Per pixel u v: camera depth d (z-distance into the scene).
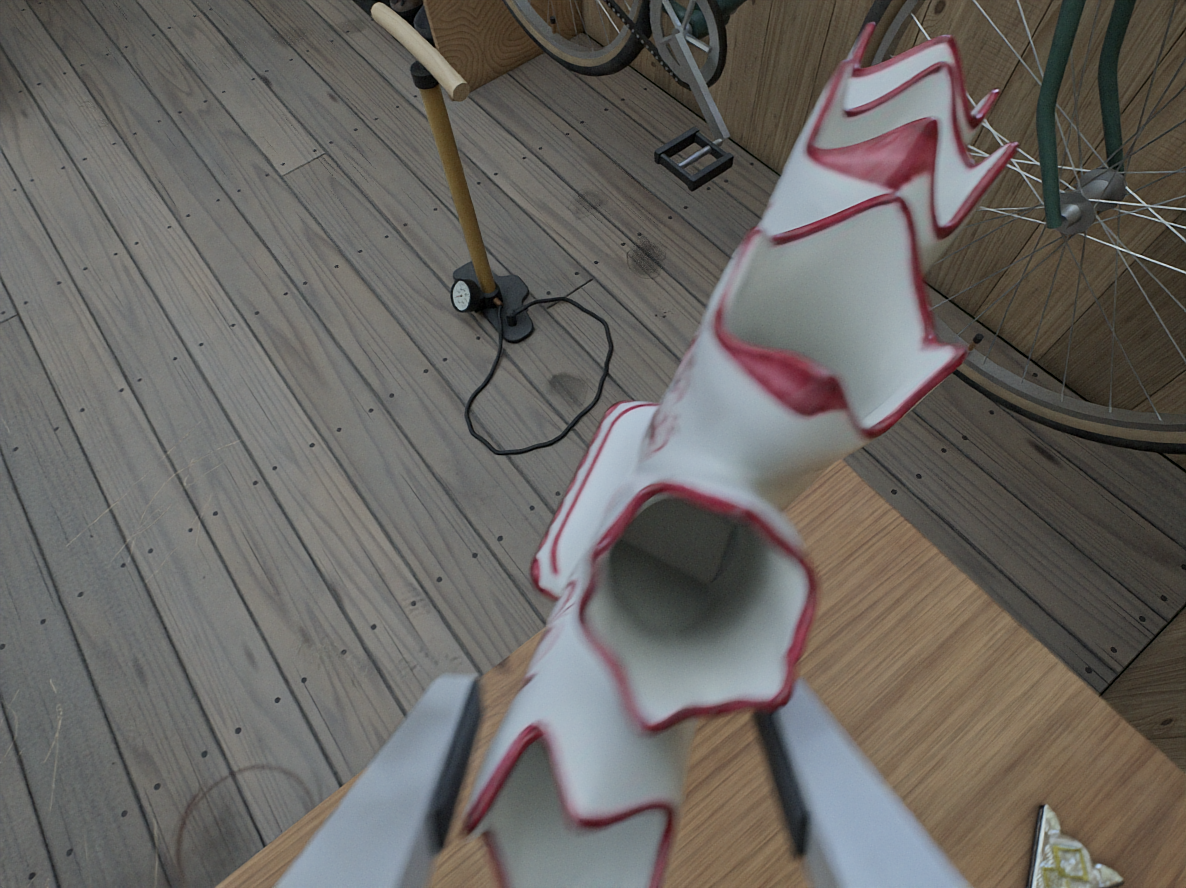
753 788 0.352
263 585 1.255
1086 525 1.213
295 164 1.780
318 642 1.201
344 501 1.324
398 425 1.402
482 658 1.171
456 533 1.279
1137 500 1.229
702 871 0.336
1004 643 0.377
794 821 0.099
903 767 0.352
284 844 0.353
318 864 0.088
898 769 0.352
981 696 0.365
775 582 0.128
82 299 1.608
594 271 1.550
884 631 0.384
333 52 1.993
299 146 1.812
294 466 1.366
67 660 1.213
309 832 0.355
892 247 0.117
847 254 0.124
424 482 1.332
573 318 1.492
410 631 1.200
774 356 0.108
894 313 0.126
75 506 1.355
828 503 0.421
